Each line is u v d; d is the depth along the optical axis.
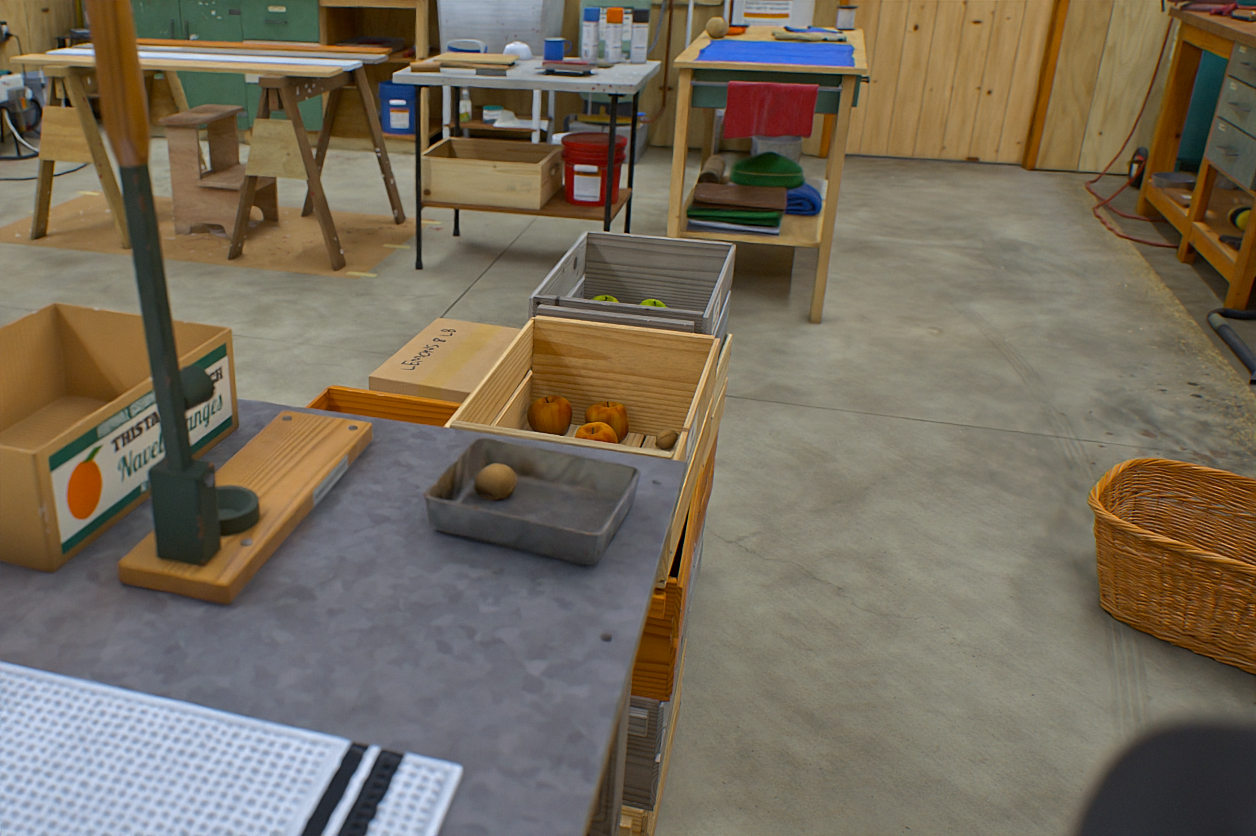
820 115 6.325
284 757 0.726
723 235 4.023
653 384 1.807
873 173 6.041
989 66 6.050
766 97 3.641
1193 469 2.422
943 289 4.274
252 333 3.885
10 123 6.474
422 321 3.985
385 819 0.676
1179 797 0.215
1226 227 4.414
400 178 5.995
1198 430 3.147
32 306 4.153
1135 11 5.669
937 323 3.938
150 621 0.868
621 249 2.291
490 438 1.076
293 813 0.681
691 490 1.622
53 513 0.918
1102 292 4.232
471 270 4.522
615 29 4.378
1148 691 2.123
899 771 1.933
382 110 6.570
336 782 0.705
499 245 4.841
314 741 0.739
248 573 0.911
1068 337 3.807
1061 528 2.667
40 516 0.908
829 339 3.803
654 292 2.301
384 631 0.854
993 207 5.378
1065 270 4.480
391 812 0.682
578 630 0.854
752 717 2.062
